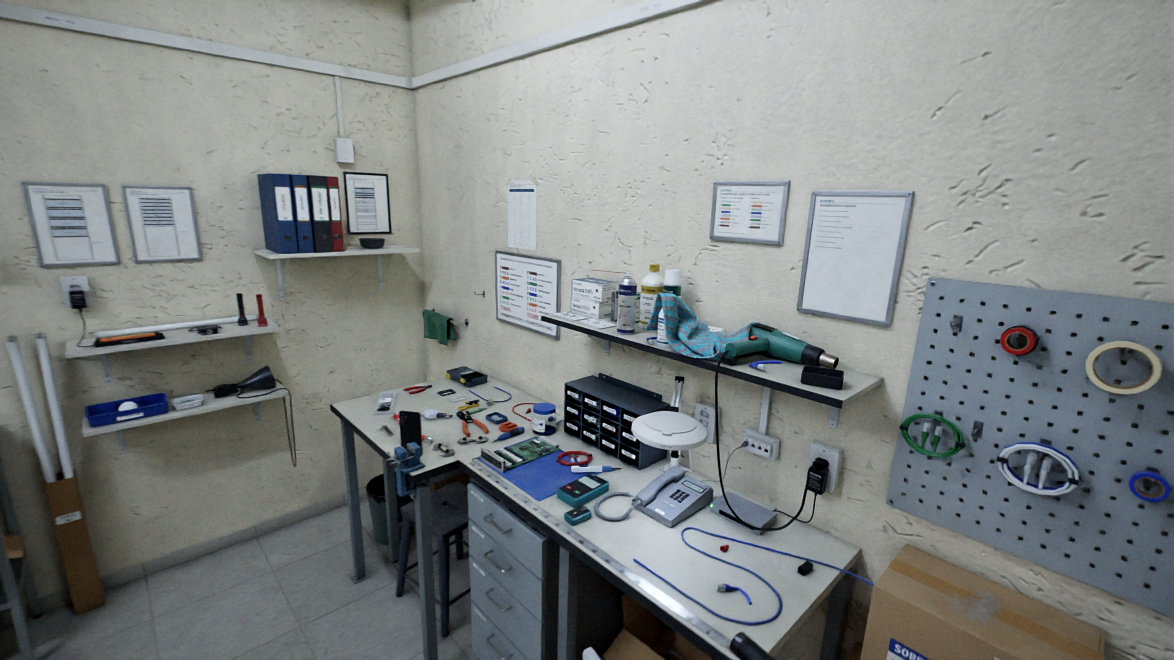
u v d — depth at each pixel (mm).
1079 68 972
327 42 2526
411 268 3040
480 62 2320
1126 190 950
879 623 1155
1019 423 1100
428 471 1733
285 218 2294
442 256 2875
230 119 2327
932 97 1143
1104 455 1010
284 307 2624
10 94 1880
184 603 2285
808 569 1294
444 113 2644
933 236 1179
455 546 2708
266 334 2593
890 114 1206
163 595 2326
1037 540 1106
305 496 2880
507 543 1656
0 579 1987
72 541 2148
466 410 2230
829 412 1412
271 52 2382
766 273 1488
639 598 1220
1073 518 1058
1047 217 1034
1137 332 954
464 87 2477
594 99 1877
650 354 1857
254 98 2372
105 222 2111
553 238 2157
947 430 1199
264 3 2329
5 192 1917
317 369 2791
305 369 2750
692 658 1805
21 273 1984
